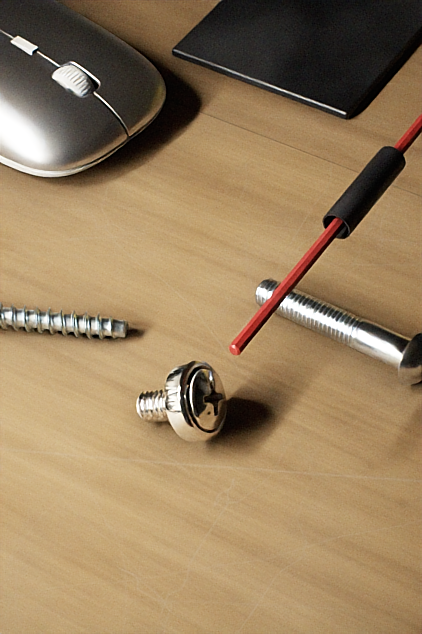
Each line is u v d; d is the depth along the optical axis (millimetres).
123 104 462
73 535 381
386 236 443
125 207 454
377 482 387
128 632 362
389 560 373
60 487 390
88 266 439
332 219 402
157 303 429
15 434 401
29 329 421
